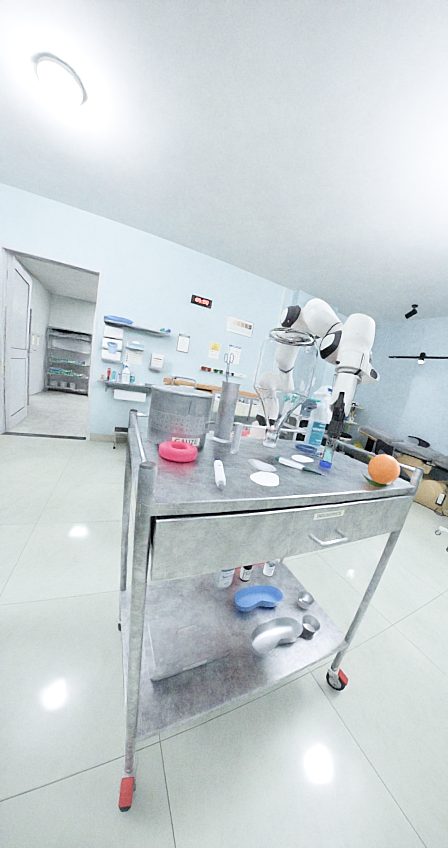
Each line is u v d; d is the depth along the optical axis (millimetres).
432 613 1235
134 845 421
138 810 472
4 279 2341
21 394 3289
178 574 370
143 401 3147
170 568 361
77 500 1732
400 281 2704
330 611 1178
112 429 3194
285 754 618
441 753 645
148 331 3009
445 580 1537
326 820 497
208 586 938
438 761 625
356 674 877
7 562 1072
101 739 581
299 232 2261
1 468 1917
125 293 2814
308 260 2740
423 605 1288
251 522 402
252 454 667
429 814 515
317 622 816
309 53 918
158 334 3110
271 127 1295
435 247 1991
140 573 346
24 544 1208
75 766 519
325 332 877
